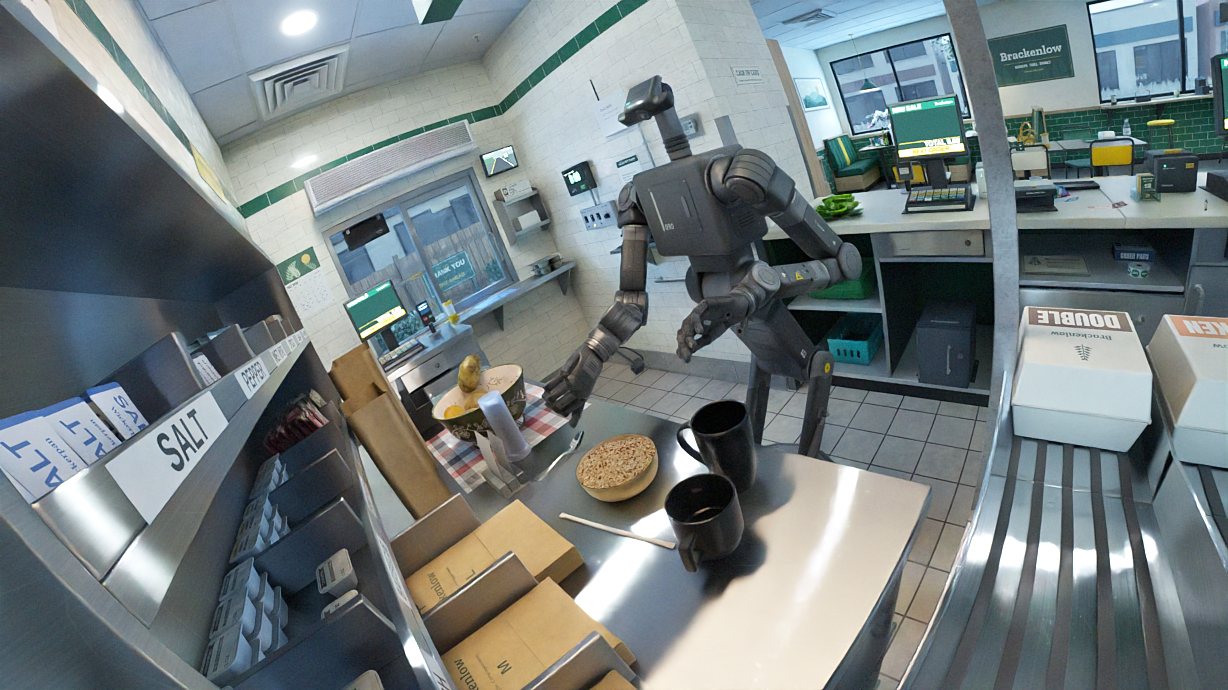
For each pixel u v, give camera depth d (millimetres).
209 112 1378
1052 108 3673
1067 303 992
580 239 3096
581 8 1907
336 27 1433
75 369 201
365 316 2278
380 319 2325
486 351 3114
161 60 789
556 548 566
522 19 2247
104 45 382
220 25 929
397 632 241
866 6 3625
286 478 580
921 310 2098
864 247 2210
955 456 1384
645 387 3012
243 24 1010
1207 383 128
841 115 6590
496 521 665
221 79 1224
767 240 2007
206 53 1009
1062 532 175
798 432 1986
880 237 1548
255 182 1954
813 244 912
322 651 206
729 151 921
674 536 568
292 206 2142
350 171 2189
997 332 289
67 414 82
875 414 1845
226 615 225
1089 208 862
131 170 166
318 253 2298
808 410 1243
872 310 1755
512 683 365
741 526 497
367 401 815
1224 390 119
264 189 2002
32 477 56
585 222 2872
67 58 75
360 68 1981
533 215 3086
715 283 1137
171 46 842
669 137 983
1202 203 560
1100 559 142
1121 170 3057
